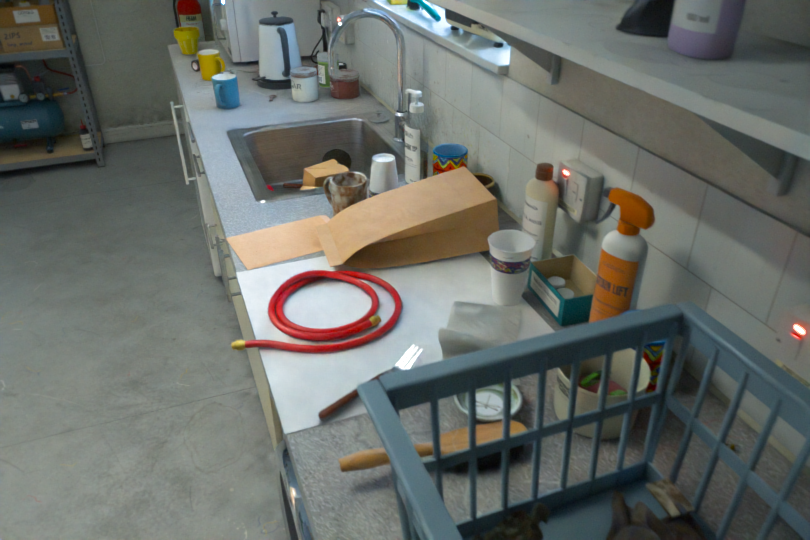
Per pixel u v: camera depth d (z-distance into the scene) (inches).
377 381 25.19
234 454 82.25
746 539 30.16
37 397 91.50
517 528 26.32
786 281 32.48
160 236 131.09
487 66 55.91
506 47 59.38
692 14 27.17
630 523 28.31
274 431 68.47
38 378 94.92
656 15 31.35
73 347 100.98
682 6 27.66
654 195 40.32
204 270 119.86
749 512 31.41
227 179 65.51
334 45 66.07
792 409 24.54
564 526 30.62
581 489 31.55
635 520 28.08
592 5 38.28
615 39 30.87
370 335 42.64
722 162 35.24
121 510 75.26
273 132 78.03
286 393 38.75
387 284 47.79
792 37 30.03
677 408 30.11
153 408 89.40
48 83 164.13
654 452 32.05
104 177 156.41
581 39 30.95
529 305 46.20
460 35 63.74
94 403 90.36
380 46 82.87
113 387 93.10
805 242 31.06
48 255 125.10
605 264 38.53
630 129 41.72
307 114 82.39
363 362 41.10
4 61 143.92
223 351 99.76
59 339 102.73
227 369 96.18
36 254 125.48
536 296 47.02
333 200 56.04
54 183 153.73
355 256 50.42
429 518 19.88
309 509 31.84
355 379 39.74
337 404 37.07
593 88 44.47
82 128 157.95
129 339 102.55
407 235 50.80
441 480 27.96
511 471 33.67
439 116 69.41
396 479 26.54
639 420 36.65
